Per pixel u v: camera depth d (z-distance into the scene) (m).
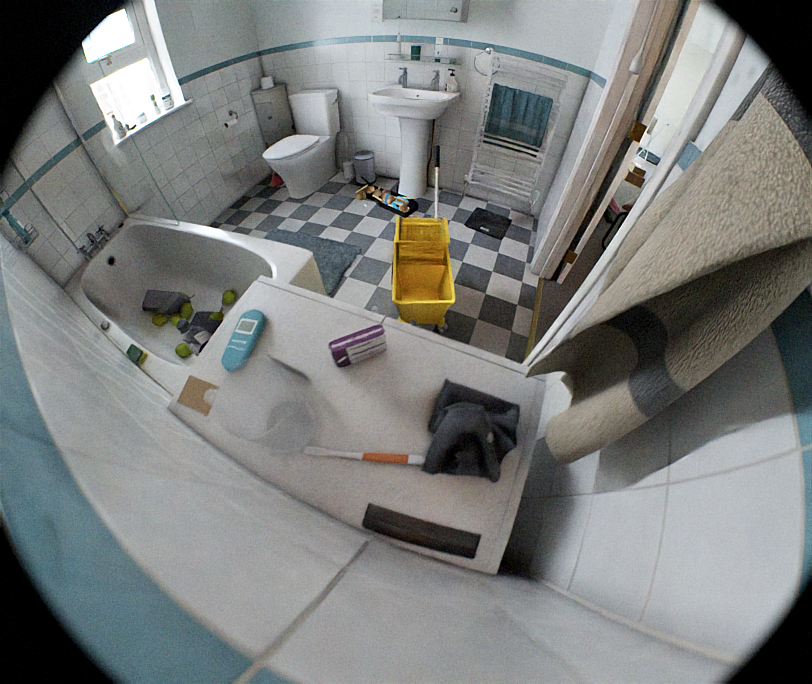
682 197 0.130
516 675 0.081
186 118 1.235
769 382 0.130
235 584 0.088
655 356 0.221
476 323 1.521
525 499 0.586
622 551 0.233
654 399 0.208
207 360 0.479
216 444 0.404
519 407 0.449
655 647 0.101
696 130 0.252
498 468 0.389
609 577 0.227
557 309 1.606
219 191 1.860
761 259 0.110
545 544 0.407
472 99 1.483
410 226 1.332
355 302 1.553
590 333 0.343
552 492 0.478
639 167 2.604
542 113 1.323
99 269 1.055
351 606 0.122
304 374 0.442
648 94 0.793
